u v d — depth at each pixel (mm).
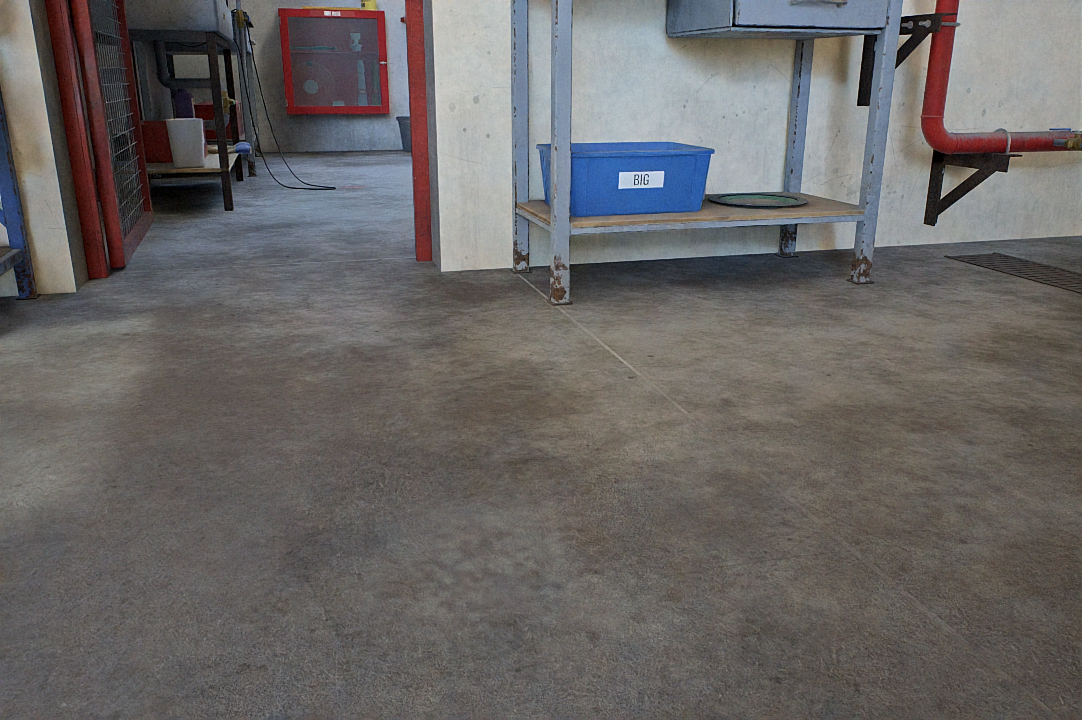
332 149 6609
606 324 1977
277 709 770
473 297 2216
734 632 879
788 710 771
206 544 1042
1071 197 3062
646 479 1214
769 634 876
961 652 849
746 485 1197
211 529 1076
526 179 2420
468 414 1446
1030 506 1140
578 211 2175
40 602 926
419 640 865
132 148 3066
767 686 801
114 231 2463
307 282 2373
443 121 2390
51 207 2186
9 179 2099
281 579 970
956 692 794
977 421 1422
